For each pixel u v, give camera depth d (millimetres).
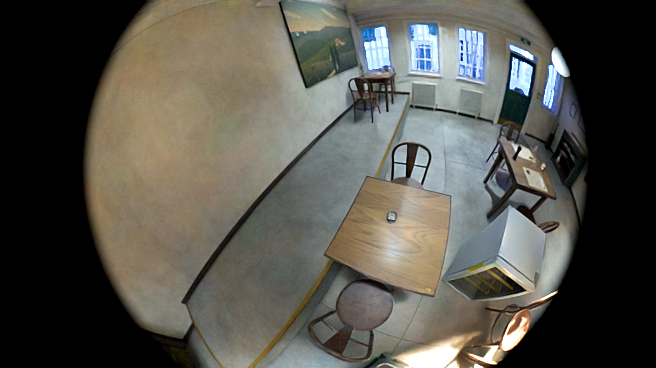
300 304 824
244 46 1029
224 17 666
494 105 2038
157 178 647
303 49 1654
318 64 1994
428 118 2988
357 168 1798
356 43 2671
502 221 514
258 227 1462
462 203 1410
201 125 964
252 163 1565
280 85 1610
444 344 399
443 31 1719
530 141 1468
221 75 971
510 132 1093
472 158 1832
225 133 1204
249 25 940
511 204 1043
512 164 765
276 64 1451
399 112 2671
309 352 643
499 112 2029
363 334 752
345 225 910
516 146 863
